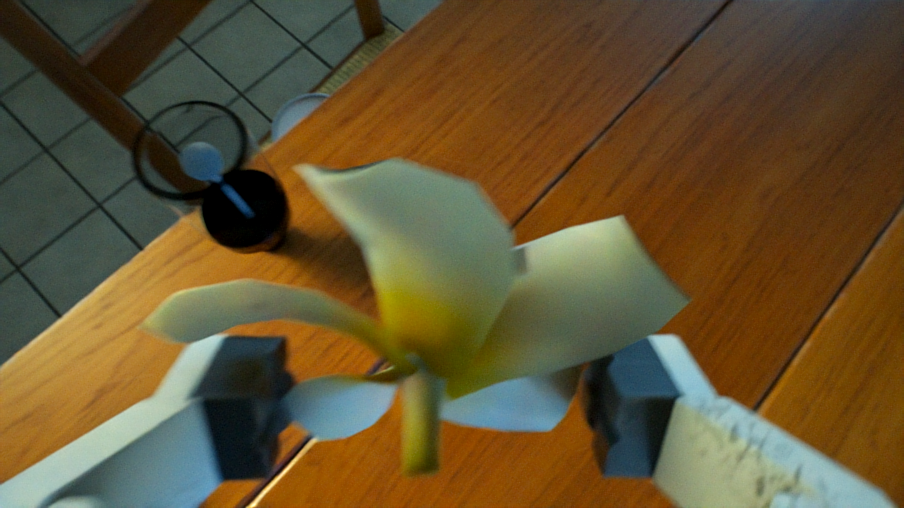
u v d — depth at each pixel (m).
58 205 1.195
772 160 0.410
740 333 0.366
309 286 0.372
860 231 0.392
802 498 0.063
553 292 0.075
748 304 0.373
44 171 1.221
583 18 0.452
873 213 0.397
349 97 0.423
